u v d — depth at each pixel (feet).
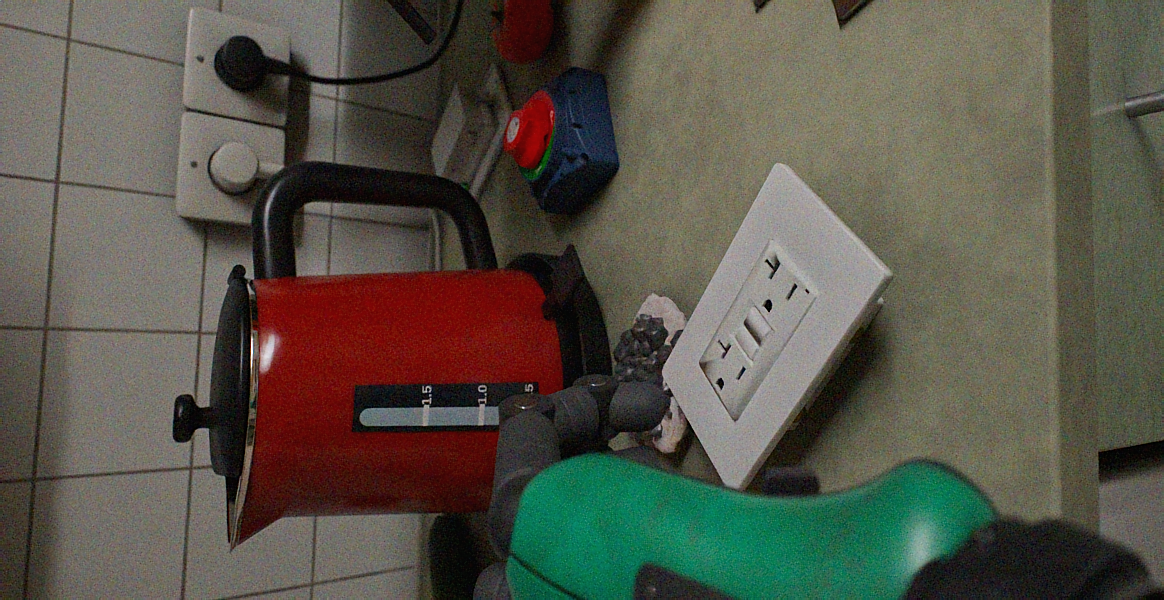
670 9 1.359
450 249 2.275
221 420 1.163
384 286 1.346
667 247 1.324
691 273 1.261
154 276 1.926
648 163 1.390
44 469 1.769
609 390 0.911
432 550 1.934
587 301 1.487
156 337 1.923
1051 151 0.770
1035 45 0.787
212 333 2.005
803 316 0.888
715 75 1.238
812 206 0.888
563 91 1.484
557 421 0.858
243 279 1.286
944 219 0.865
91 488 1.824
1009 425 0.786
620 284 1.448
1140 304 1.010
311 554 2.140
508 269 1.576
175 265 1.957
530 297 1.470
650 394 0.920
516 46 1.679
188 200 1.907
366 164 2.290
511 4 1.646
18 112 1.766
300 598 2.117
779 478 0.571
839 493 0.504
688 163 1.286
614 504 0.563
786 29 1.103
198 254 1.991
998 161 0.814
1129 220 0.996
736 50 1.196
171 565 1.923
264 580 2.060
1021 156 0.793
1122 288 0.968
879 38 0.959
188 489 1.954
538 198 1.571
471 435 1.319
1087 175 0.824
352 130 2.267
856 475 0.949
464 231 1.601
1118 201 0.973
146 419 1.902
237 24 1.997
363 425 1.213
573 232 1.621
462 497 1.389
